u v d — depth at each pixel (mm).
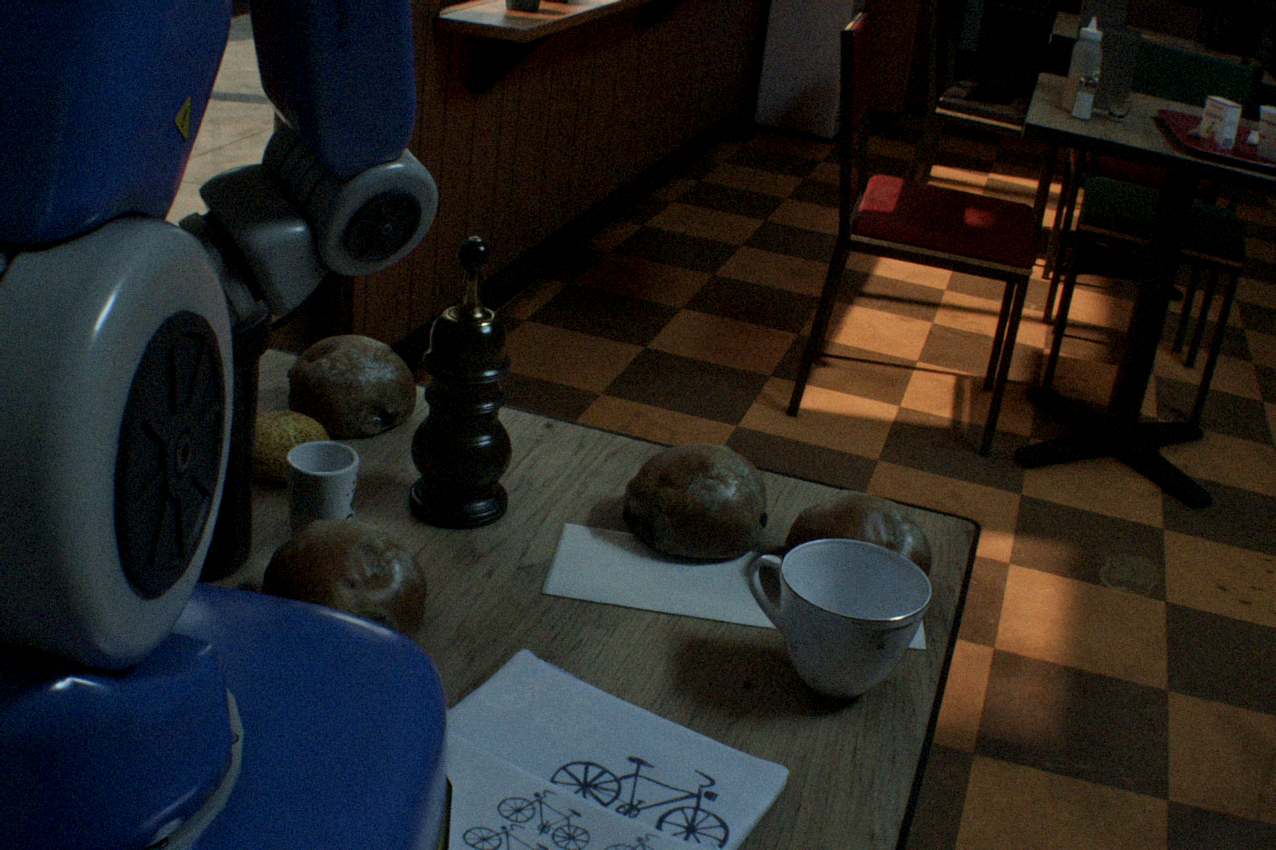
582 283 3635
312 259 673
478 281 910
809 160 5133
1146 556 2605
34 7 298
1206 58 3287
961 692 2137
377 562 808
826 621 773
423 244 2897
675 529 937
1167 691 2185
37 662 306
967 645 2262
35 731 303
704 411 2991
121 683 319
